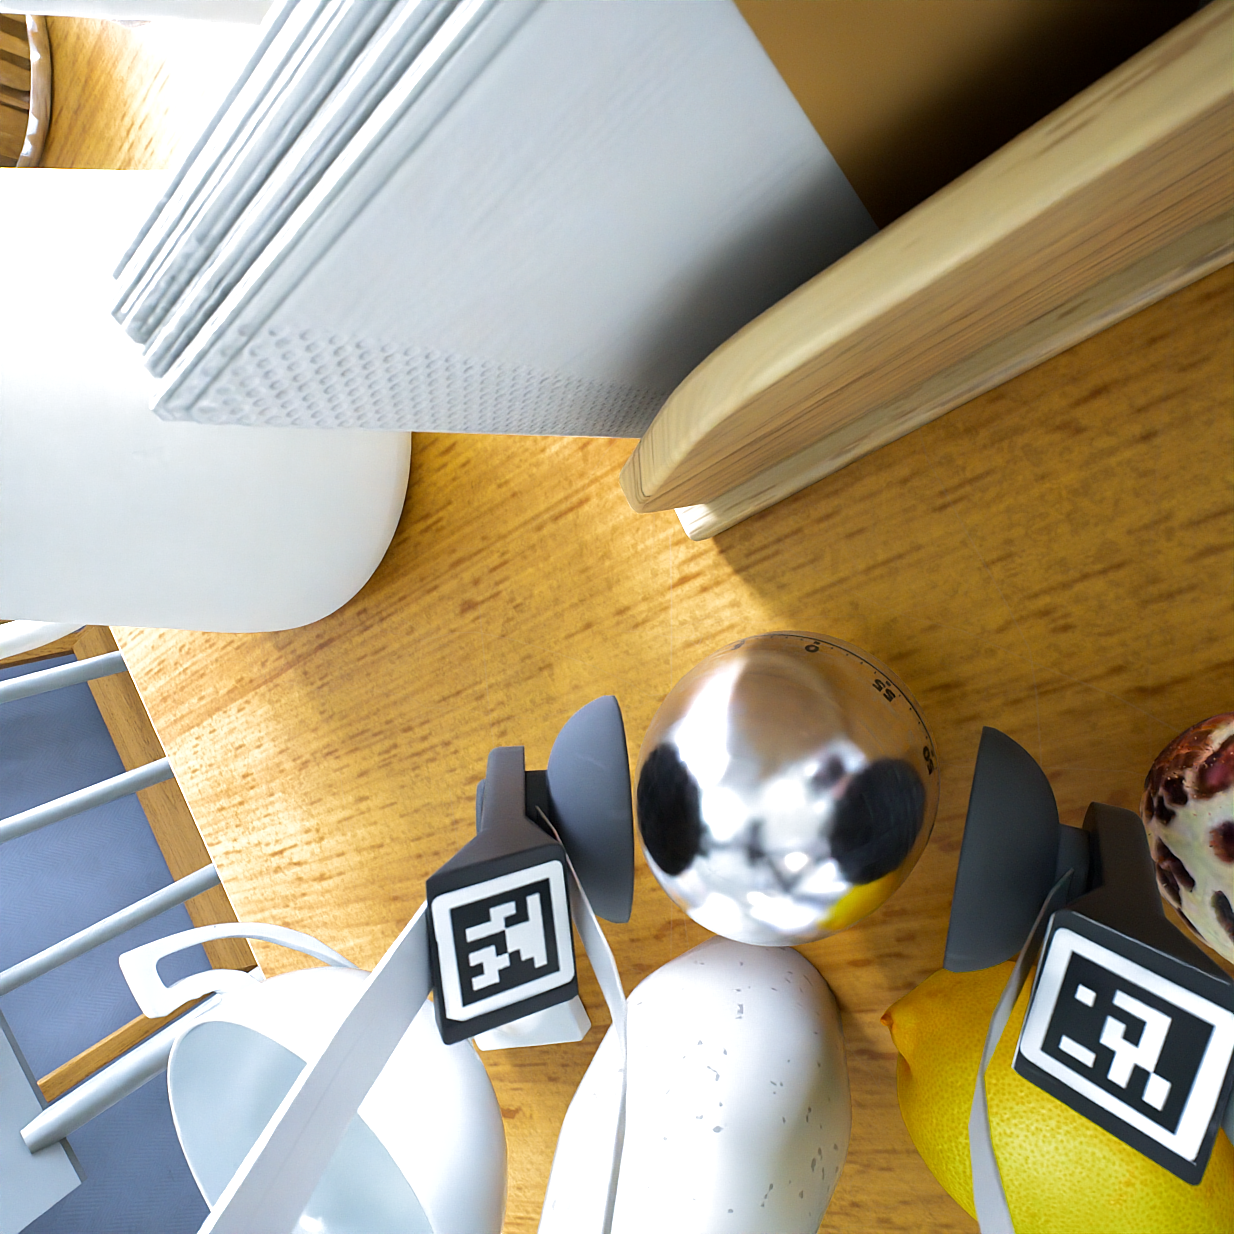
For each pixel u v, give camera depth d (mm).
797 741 122
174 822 1411
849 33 62
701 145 68
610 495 198
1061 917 88
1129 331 137
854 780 120
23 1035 1265
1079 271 110
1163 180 82
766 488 166
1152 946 82
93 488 161
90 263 159
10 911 1312
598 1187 135
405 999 91
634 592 200
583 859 116
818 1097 156
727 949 188
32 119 279
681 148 67
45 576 168
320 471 195
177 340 70
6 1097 398
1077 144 70
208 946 1443
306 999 175
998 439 151
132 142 264
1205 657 141
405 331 76
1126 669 148
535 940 100
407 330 76
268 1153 64
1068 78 89
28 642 254
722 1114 143
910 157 90
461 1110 169
